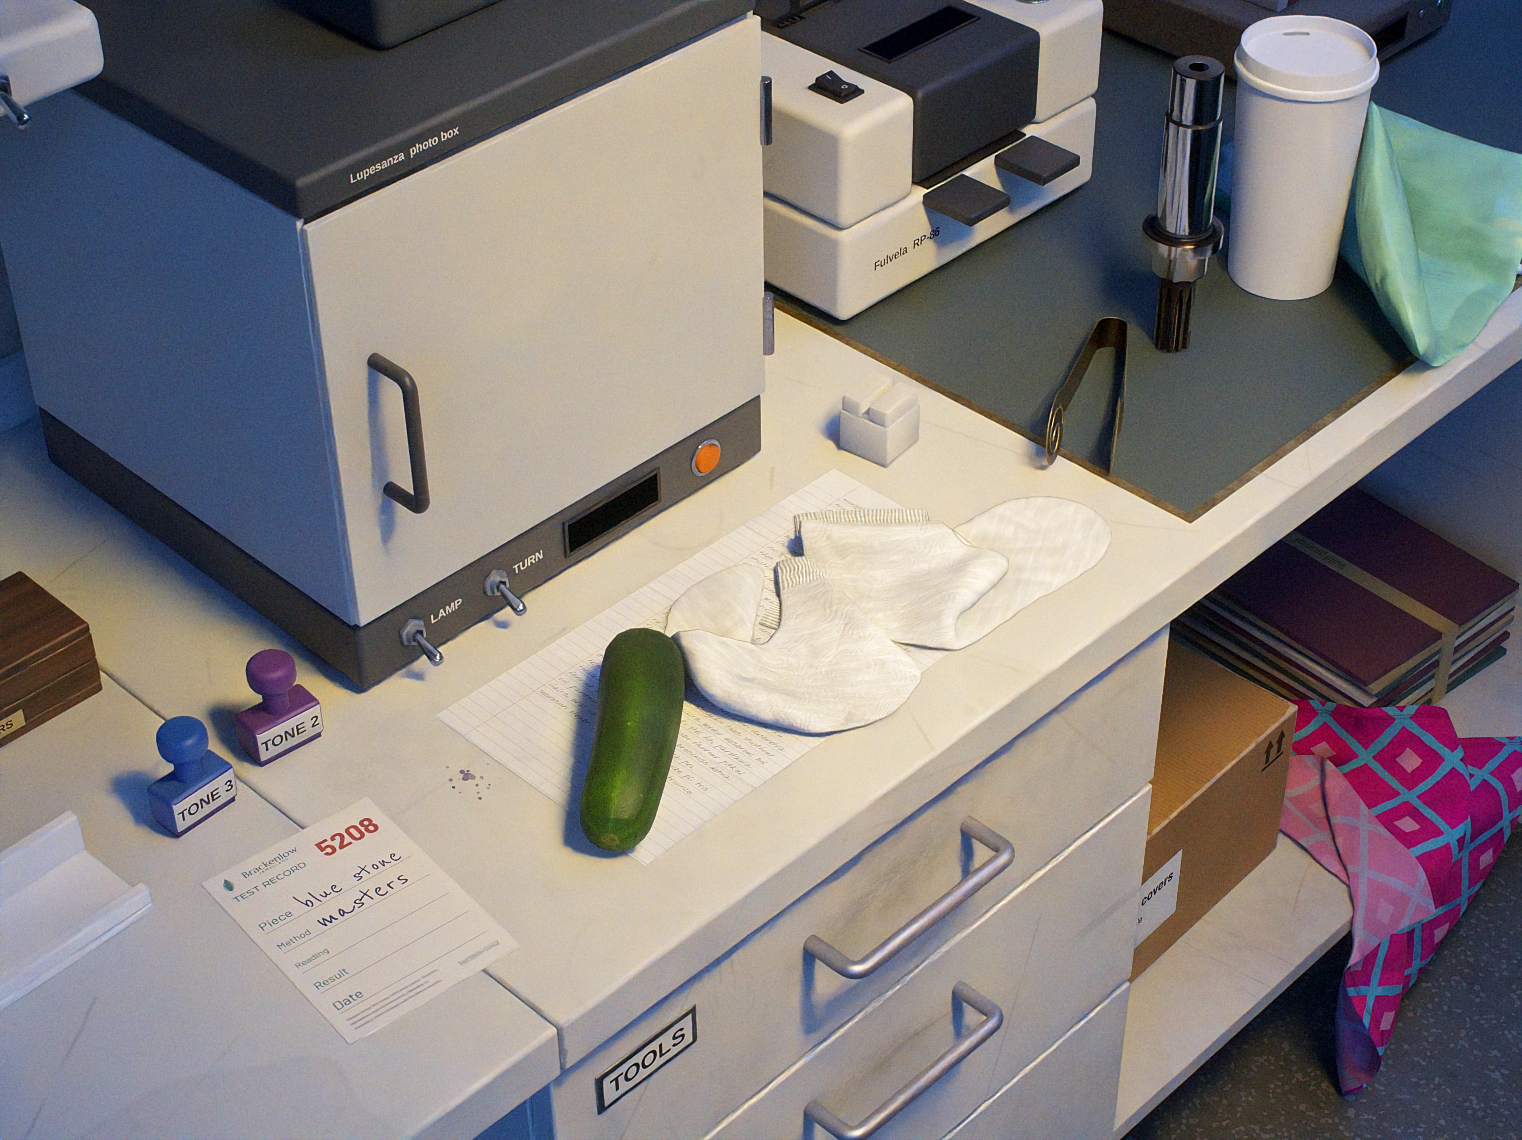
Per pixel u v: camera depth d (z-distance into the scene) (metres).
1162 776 2.041
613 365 1.457
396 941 1.290
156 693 1.440
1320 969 2.433
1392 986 2.188
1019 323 1.724
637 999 1.286
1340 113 1.652
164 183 1.328
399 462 1.365
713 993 1.364
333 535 1.371
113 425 1.507
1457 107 1.952
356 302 1.293
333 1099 1.212
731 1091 1.424
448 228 1.317
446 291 1.335
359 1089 1.217
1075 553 1.526
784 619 1.475
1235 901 2.156
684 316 1.484
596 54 1.344
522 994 1.263
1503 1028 2.373
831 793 1.372
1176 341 1.692
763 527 1.551
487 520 1.437
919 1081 1.506
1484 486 2.422
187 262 1.349
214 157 1.279
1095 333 1.680
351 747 1.404
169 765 1.393
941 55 1.700
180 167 1.308
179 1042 1.240
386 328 1.316
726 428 1.564
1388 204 1.672
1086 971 1.696
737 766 1.388
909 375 1.677
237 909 1.308
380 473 1.358
